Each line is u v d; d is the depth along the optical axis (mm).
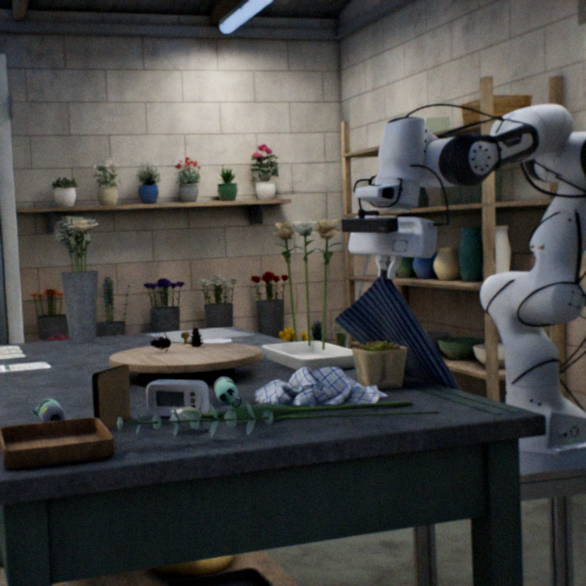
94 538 1254
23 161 5484
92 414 1582
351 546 3312
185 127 5777
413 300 5302
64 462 1237
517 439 1443
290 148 6001
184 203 5544
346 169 5195
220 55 5821
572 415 1899
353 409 1523
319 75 6035
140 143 5695
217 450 1279
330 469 1358
